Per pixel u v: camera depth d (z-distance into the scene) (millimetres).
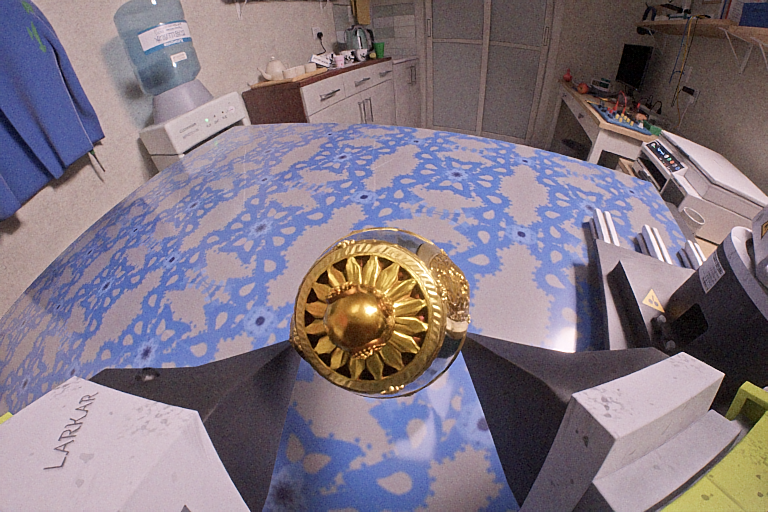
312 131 513
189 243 282
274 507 103
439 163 356
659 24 613
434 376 72
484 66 1786
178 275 243
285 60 1221
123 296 225
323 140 463
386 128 479
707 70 502
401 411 144
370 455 126
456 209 278
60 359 160
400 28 1759
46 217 452
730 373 64
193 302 215
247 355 65
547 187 301
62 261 301
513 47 1598
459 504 101
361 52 1271
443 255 79
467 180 319
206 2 686
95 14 362
